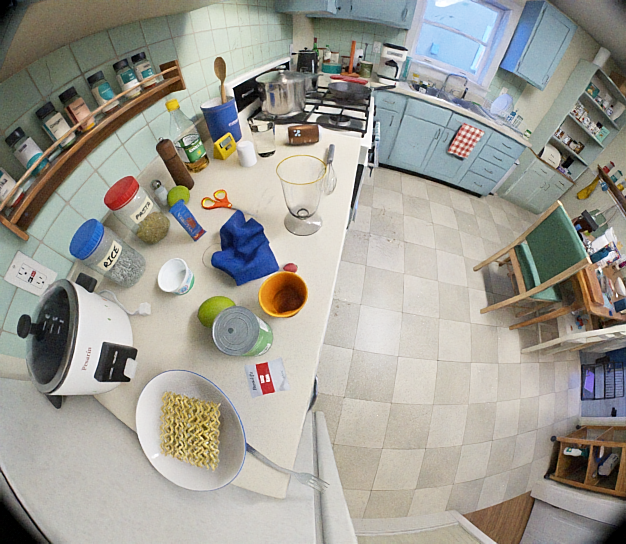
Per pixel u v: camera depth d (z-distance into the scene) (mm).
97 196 312
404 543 369
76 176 240
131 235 424
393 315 1263
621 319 471
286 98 660
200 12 312
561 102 835
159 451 165
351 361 1115
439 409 953
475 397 970
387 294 1335
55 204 205
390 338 1188
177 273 380
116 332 246
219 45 478
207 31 390
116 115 248
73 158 214
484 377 1034
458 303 1313
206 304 295
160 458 157
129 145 358
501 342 1154
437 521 483
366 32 1151
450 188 1971
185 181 477
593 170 980
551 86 828
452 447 812
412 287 1366
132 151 375
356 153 617
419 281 1392
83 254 221
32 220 155
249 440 243
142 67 253
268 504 183
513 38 675
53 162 164
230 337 238
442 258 1501
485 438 809
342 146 634
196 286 371
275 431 255
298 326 347
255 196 497
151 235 383
